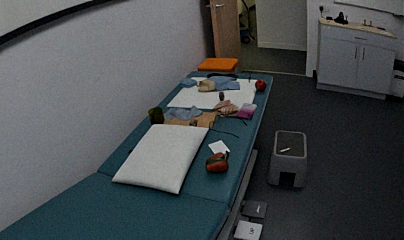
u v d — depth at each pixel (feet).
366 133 6.265
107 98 4.118
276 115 7.570
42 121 2.933
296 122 7.143
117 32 4.013
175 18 5.785
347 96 8.086
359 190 4.751
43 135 2.980
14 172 2.575
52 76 2.960
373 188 4.692
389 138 5.912
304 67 10.565
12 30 2.149
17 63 2.388
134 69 4.684
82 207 2.740
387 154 5.428
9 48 2.222
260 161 6.032
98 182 3.332
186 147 3.451
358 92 8.052
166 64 5.777
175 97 5.268
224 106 4.466
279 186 5.304
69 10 2.854
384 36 6.198
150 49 5.061
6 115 2.381
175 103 5.047
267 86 5.213
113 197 2.986
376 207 4.278
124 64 4.377
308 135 6.576
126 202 2.893
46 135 3.029
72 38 3.134
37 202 2.956
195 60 7.276
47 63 2.831
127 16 4.155
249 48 13.498
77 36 3.212
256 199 5.123
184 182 3.264
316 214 4.535
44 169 3.051
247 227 4.084
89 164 3.919
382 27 6.961
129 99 4.701
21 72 2.476
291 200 4.941
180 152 3.367
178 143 3.497
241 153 3.575
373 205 4.340
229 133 3.848
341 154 5.767
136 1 4.282
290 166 5.024
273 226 4.520
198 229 2.447
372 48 6.684
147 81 5.169
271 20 12.332
